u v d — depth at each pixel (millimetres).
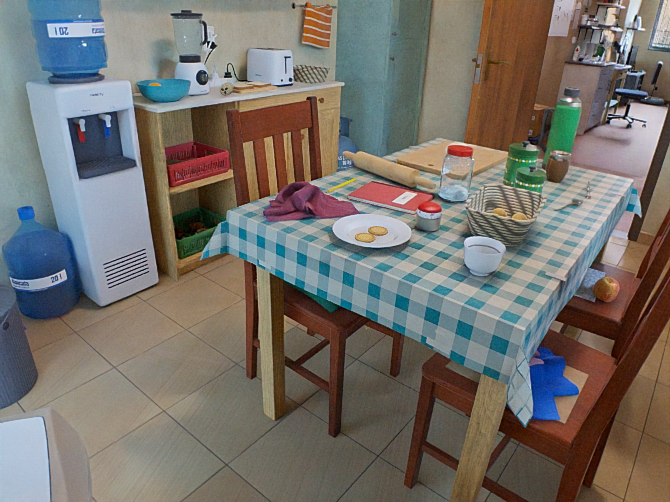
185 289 2309
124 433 1511
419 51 3358
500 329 851
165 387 1709
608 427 1273
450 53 3361
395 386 1758
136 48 2211
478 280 976
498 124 2805
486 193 1284
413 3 3110
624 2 7697
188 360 1847
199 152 2557
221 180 2581
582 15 5630
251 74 2622
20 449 791
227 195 2592
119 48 2148
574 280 1127
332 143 2966
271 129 1466
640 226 2946
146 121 2062
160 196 2199
